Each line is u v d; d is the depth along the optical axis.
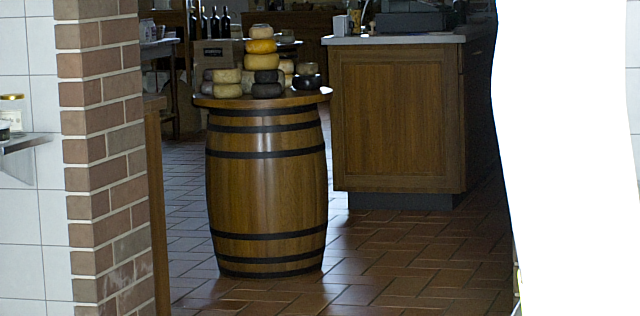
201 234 6.339
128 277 3.519
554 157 0.422
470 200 6.962
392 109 6.651
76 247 3.336
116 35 3.438
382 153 6.703
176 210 7.002
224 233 5.338
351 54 6.670
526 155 0.427
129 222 3.523
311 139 5.323
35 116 3.312
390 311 4.817
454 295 5.008
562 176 0.423
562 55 0.408
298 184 5.271
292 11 12.258
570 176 0.422
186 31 10.377
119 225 3.464
